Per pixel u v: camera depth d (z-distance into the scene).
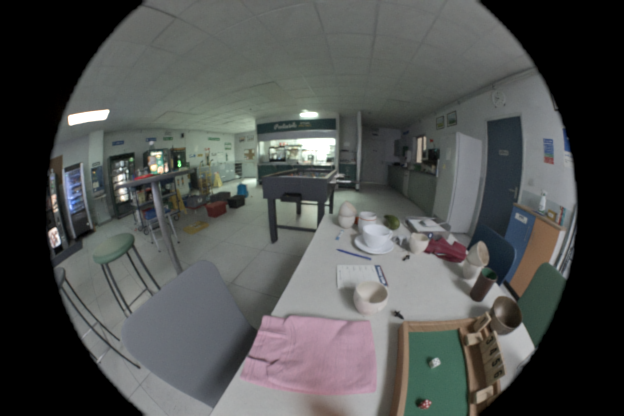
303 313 0.334
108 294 0.562
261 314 1.034
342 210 0.766
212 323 0.357
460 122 2.125
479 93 1.231
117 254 0.369
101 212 1.836
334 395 0.141
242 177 9.090
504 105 0.792
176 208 2.823
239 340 0.429
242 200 3.667
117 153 2.332
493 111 1.088
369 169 7.425
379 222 0.873
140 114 2.074
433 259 0.498
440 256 0.504
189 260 1.552
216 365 0.289
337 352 0.226
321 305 0.359
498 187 1.316
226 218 2.920
